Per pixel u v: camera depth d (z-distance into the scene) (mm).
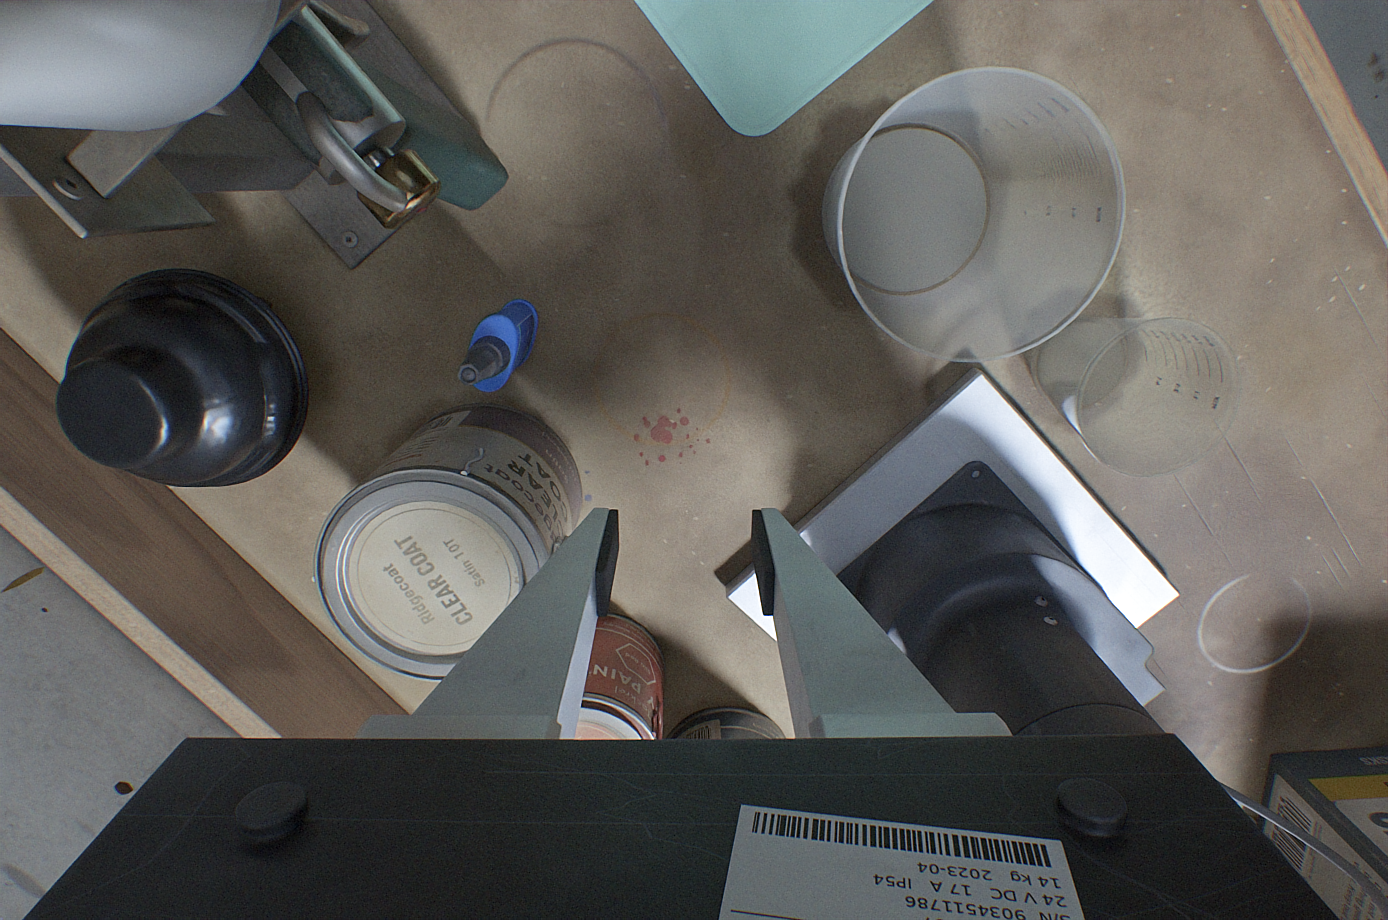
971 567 428
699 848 75
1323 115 449
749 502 511
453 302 471
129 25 164
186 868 72
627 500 509
